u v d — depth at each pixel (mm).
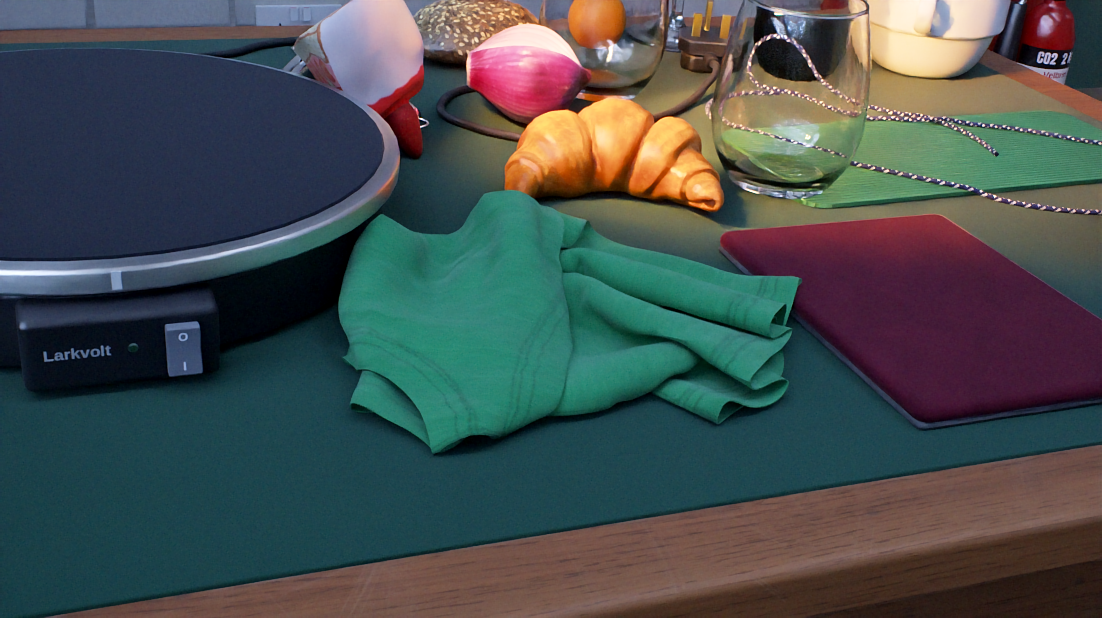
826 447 585
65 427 551
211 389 587
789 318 694
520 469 551
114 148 674
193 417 566
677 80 1046
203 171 657
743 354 613
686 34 1069
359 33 786
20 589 461
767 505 545
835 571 517
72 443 542
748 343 626
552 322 629
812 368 648
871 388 635
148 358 574
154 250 575
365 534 504
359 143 709
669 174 799
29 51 800
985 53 1196
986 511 554
